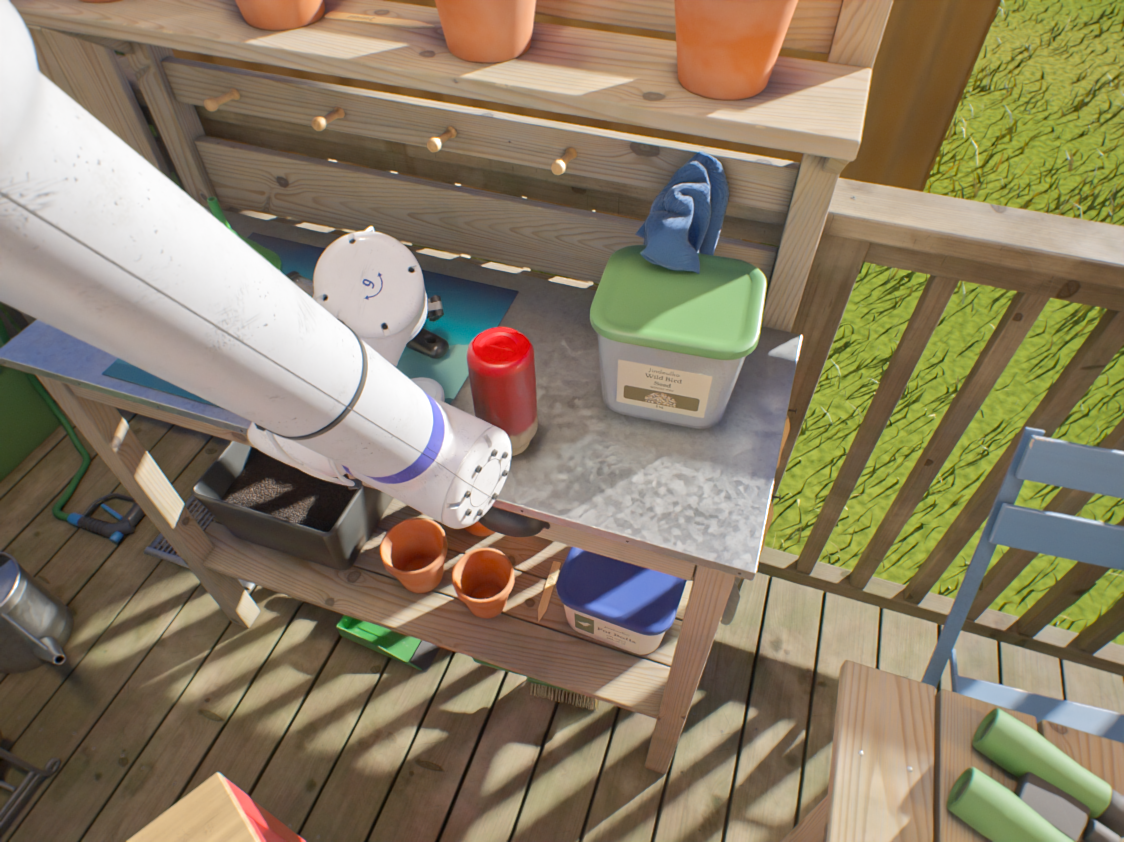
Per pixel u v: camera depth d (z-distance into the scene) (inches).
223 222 40.11
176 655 62.12
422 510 25.42
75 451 76.56
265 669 61.37
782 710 59.34
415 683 60.67
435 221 43.18
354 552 54.81
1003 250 34.88
